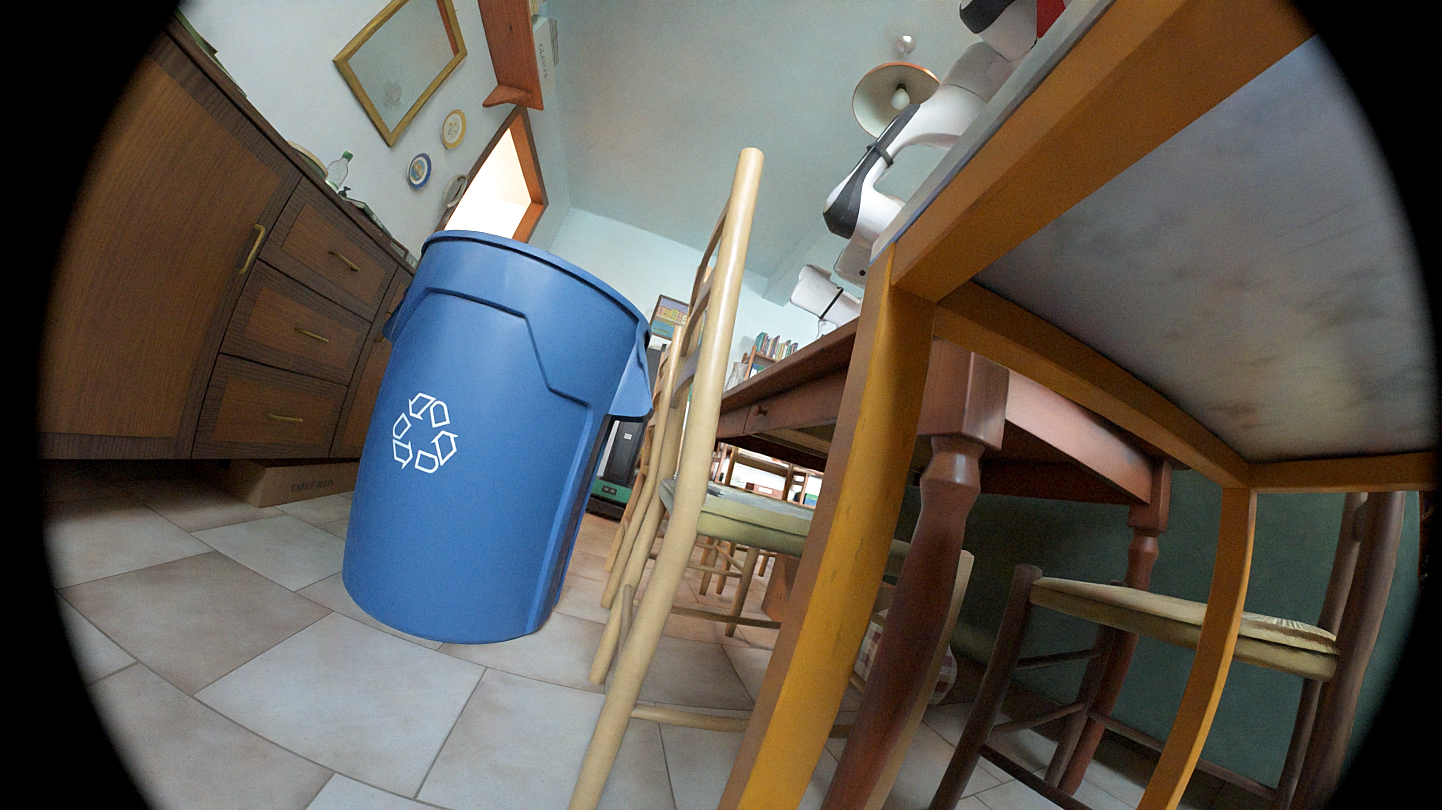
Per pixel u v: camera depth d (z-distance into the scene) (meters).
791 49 1.546
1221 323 0.105
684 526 0.366
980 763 0.580
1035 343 0.164
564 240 3.484
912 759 0.595
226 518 0.498
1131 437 0.501
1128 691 0.523
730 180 2.737
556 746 0.445
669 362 1.110
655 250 3.752
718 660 0.918
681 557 0.364
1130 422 0.185
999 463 0.955
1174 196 0.074
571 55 1.754
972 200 0.097
